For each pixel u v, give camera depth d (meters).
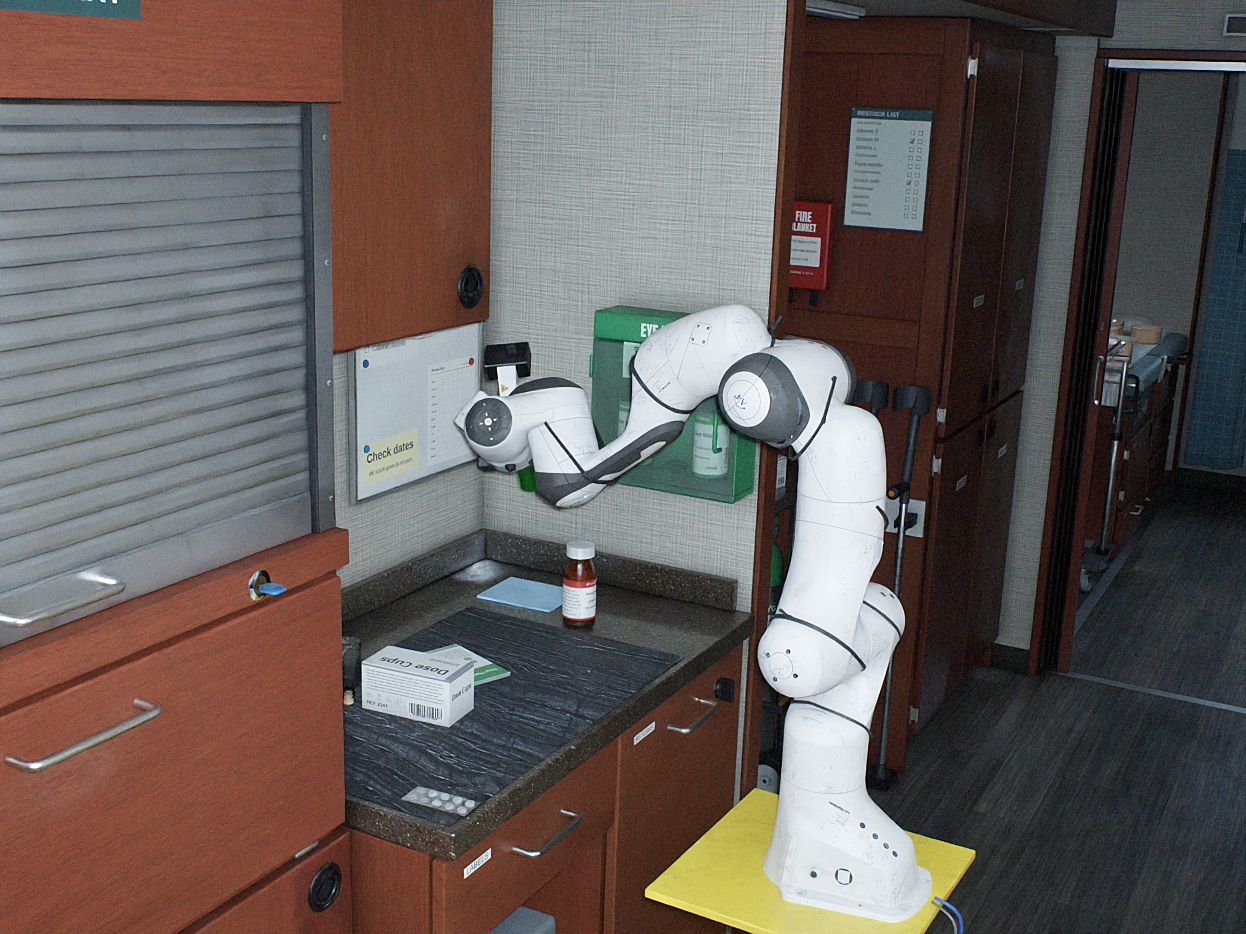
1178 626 5.253
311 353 1.707
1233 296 6.685
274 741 1.720
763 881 1.899
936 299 3.684
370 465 2.509
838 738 1.829
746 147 2.450
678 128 2.503
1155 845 3.681
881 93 3.649
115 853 1.517
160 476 1.536
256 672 1.673
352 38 1.835
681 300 2.569
